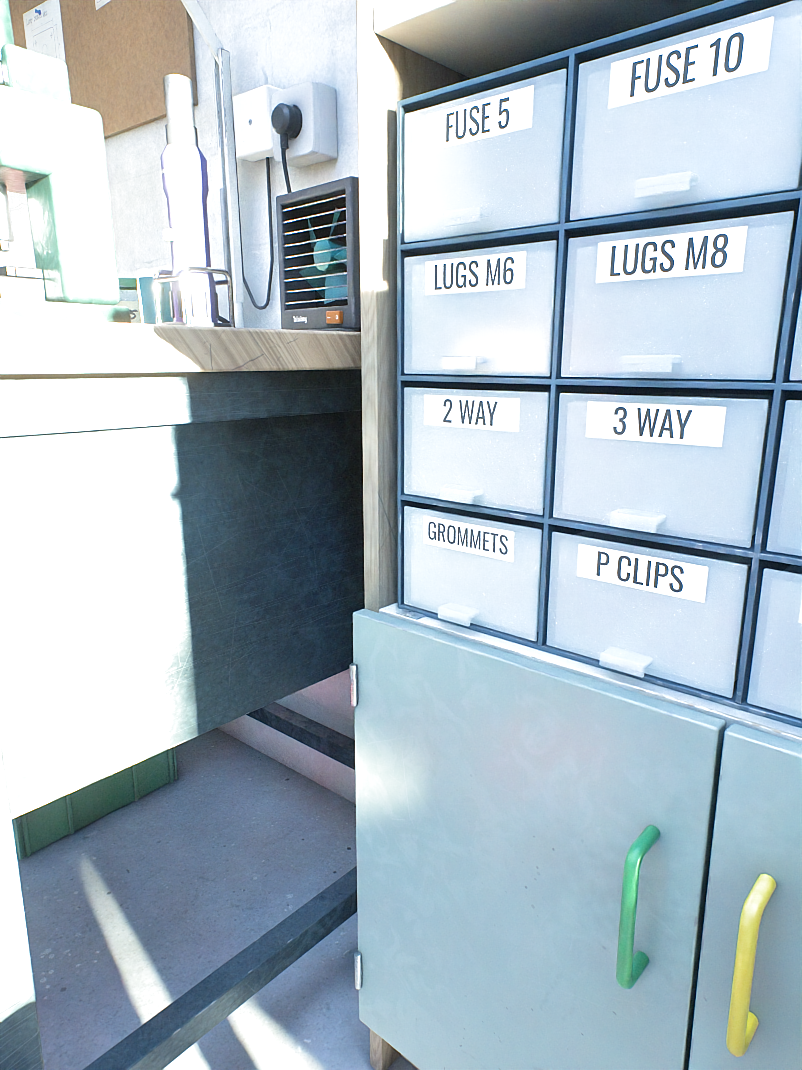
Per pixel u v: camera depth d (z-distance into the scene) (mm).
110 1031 833
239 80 1098
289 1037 823
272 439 679
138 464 582
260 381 615
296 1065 792
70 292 536
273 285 1134
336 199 868
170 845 1139
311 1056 802
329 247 869
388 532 645
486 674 560
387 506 638
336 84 979
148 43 1203
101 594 576
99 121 533
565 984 566
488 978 621
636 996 525
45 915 1002
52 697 561
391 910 690
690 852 476
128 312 567
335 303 931
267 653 718
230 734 1465
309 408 661
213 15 1108
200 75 1153
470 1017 645
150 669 621
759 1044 470
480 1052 645
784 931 445
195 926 980
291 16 1008
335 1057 801
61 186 520
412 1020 700
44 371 451
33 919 996
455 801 608
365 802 686
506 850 581
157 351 504
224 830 1174
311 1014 851
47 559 540
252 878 1067
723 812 456
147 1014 853
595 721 504
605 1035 550
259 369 571
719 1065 492
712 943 478
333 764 1261
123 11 1230
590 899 536
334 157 996
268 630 714
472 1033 647
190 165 775
